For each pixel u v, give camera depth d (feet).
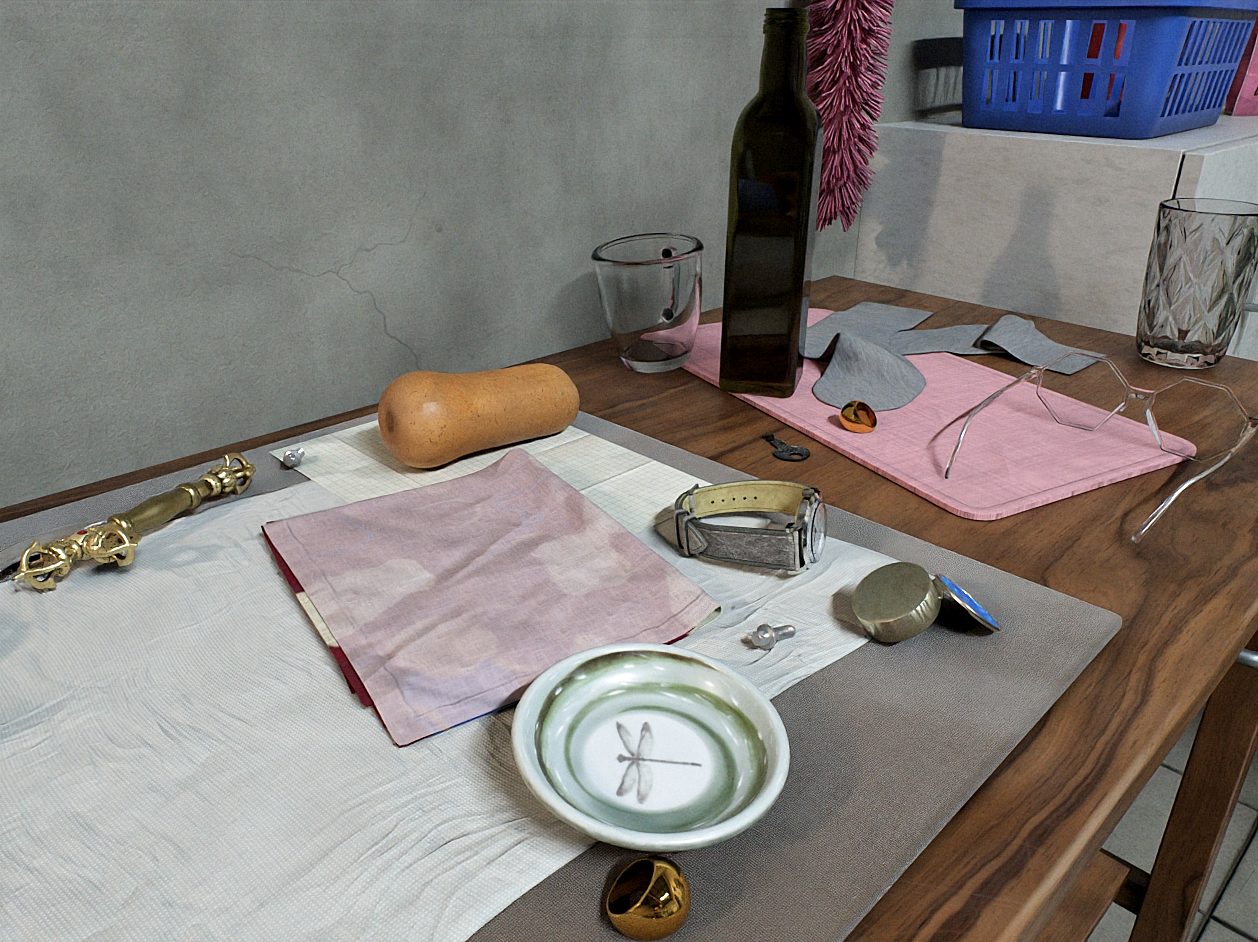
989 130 3.341
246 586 1.505
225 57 1.875
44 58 1.667
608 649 1.203
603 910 0.959
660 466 1.926
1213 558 1.672
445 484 1.770
